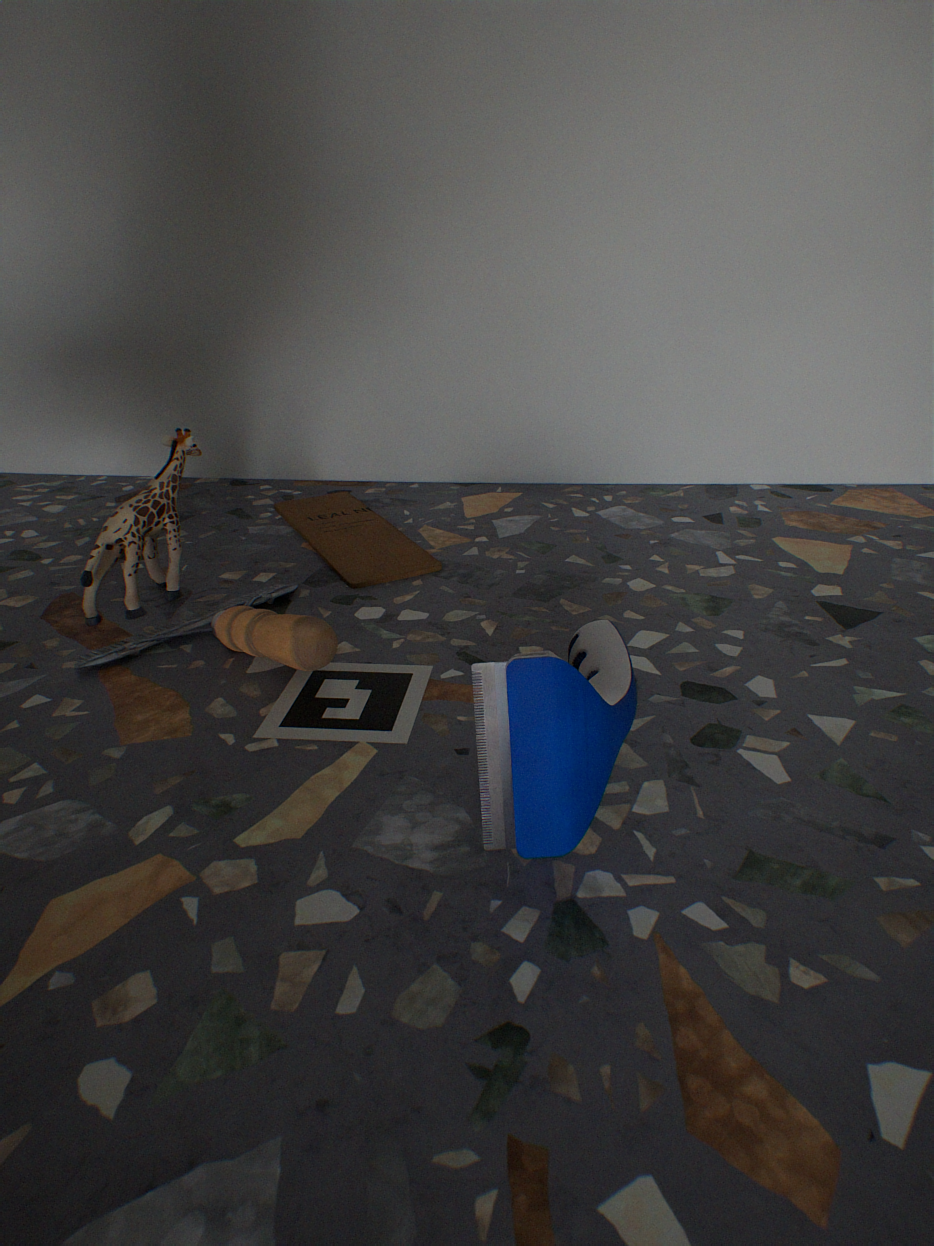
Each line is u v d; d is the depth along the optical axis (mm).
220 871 324
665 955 281
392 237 736
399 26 670
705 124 668
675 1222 212
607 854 326
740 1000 265
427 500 777
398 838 337
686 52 651
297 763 388
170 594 570
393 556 628
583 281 730
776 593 553
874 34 638
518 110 681
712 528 678
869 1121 233
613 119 674
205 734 414
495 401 788
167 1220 217
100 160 747
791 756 383
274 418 829
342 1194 218
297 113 705
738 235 698
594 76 664
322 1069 247
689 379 754
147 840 343
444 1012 263
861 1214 216
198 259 770
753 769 375
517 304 746
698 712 419
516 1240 208
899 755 383
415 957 283
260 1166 225
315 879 318
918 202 674
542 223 714
